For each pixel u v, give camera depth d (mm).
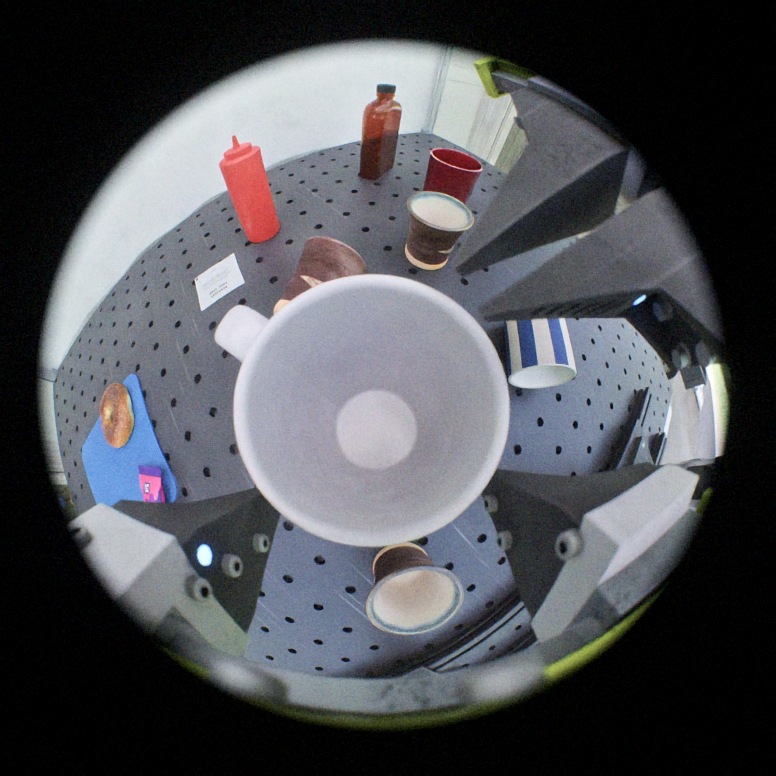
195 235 323
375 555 238
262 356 79
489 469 66
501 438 68
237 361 276
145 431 236
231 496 65
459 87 498
